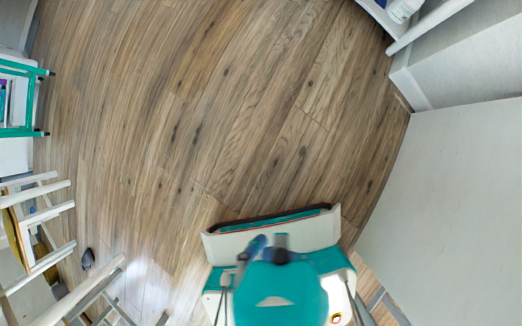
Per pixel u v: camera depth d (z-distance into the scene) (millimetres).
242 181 572
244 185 574
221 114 543
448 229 229
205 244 497
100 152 580
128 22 482
